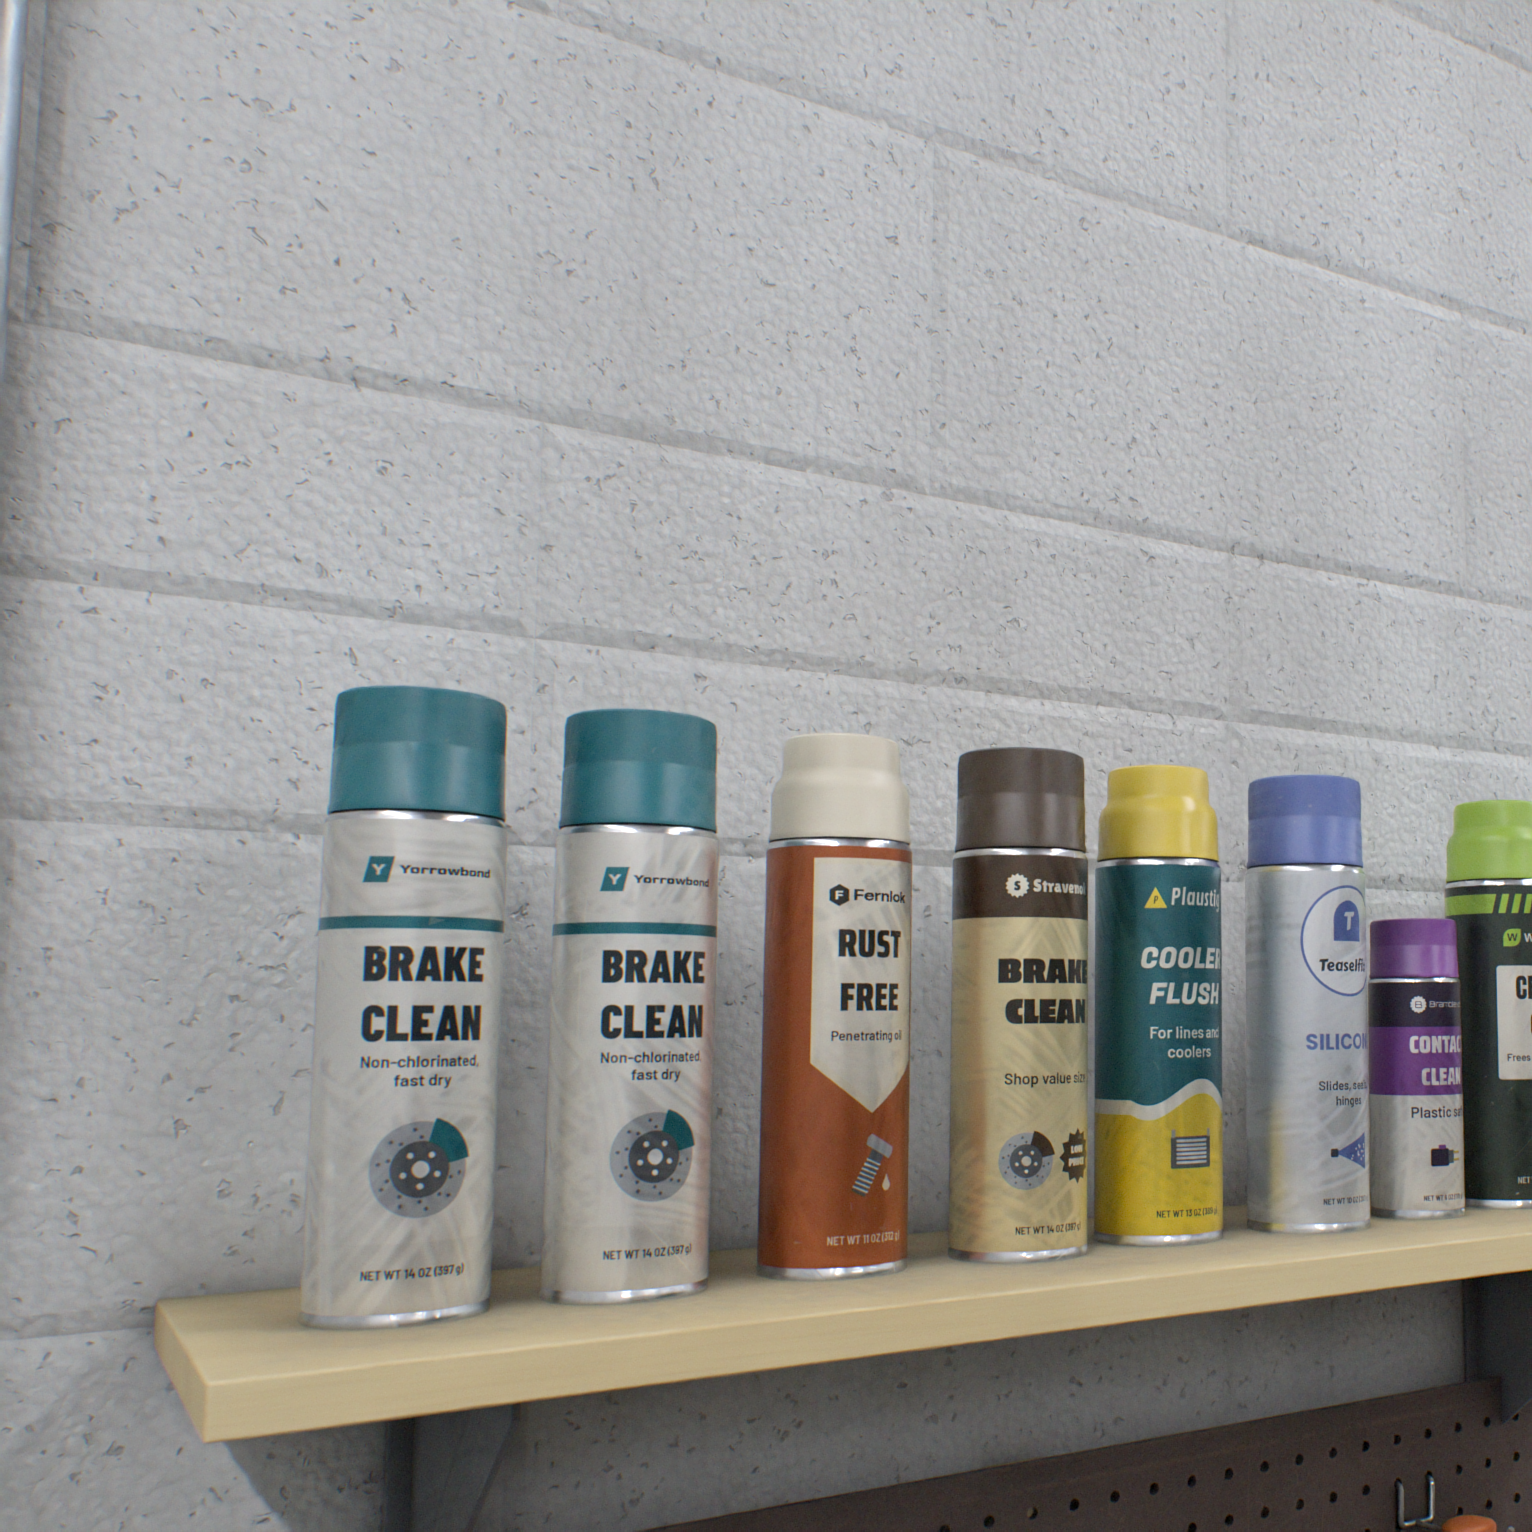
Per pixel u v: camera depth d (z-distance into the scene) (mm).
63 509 696
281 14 761
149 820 706
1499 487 1199
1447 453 1171
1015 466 966
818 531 892
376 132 780
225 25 747
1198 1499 949
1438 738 1144
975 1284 716
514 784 791
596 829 691
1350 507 1114
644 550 837
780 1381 841
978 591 945
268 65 756
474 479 792
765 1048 754
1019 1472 886
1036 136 994
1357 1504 1015
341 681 752
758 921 855
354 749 645
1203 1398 986
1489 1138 987
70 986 684
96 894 692
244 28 752
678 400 853
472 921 653
